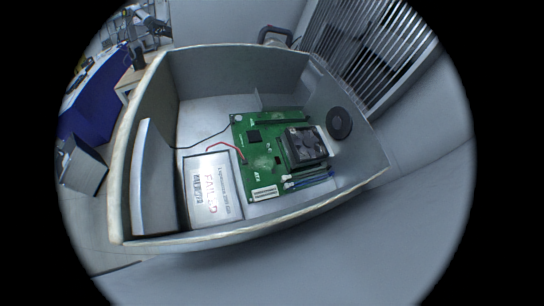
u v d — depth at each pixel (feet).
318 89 1.089
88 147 1.926
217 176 0.840
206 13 0.974
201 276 0.298
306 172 1.040
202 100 1.189
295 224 0.911
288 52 0.981
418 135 0.570
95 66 1.483
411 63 0.454
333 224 0.549
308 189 1.038
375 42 0.586
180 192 0.808
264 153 1.057
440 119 0.368
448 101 0.268
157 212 0.410
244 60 0.972
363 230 0.321
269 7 1.098
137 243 0.223
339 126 0.929
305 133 1.028
